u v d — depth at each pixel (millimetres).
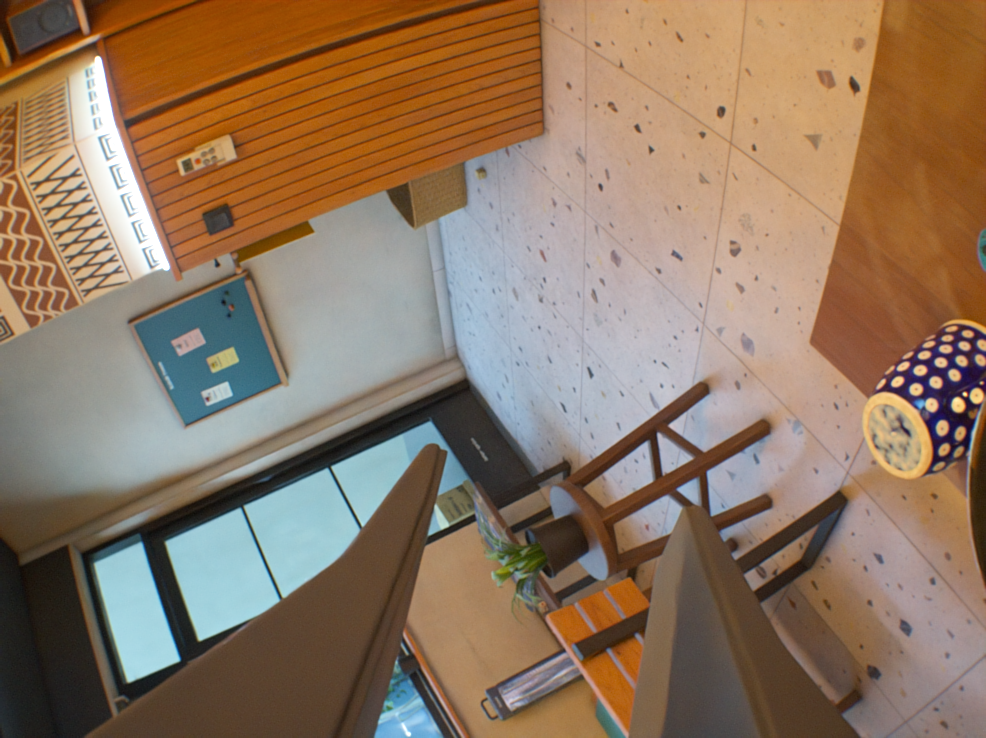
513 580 3679
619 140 2192
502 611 3673
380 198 3739
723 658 76
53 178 1835
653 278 2357
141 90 1897
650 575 3373
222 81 1922
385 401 4566
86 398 3561
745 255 1899
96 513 4070
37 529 3896
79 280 2076
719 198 1895
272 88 1997
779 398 2010
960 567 1555
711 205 1938
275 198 2235
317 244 3728
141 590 4568
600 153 2319
